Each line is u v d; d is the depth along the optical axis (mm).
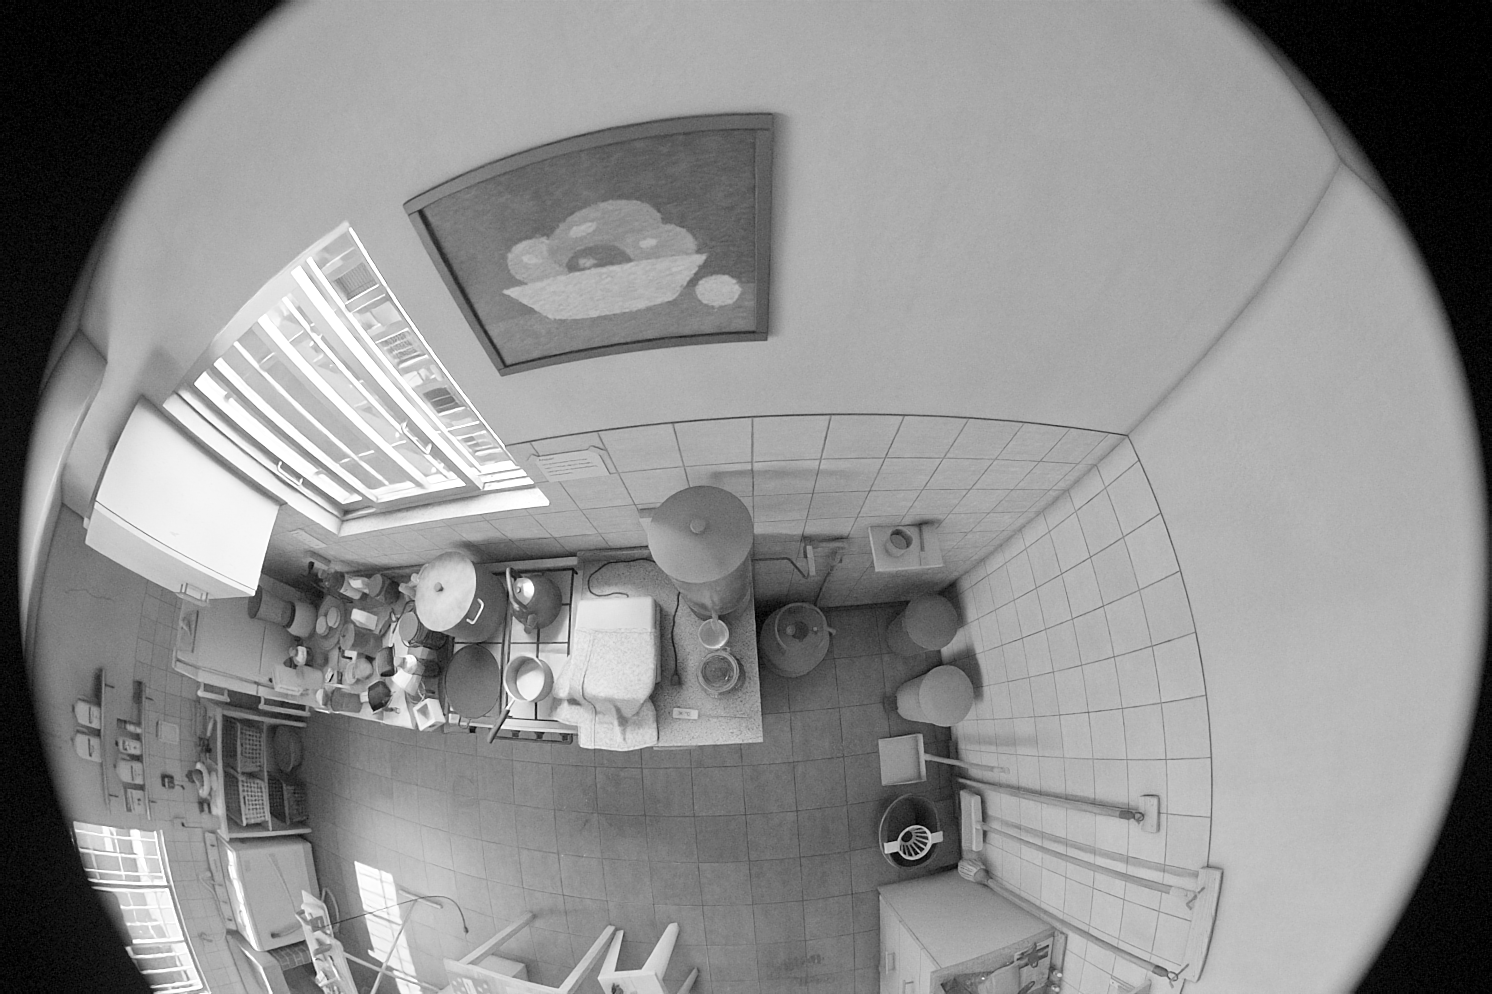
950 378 662
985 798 1522
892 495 1069
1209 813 446
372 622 1207
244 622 889
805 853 1728
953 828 1722
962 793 1595
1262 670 392
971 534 1354
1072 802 931
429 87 134
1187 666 610
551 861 1674
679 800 1824
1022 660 1343
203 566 419
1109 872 663
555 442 758
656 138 275
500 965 1322
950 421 775
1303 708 268
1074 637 1056
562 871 1658
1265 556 399
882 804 1783
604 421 727
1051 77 151
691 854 1725
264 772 1267
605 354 559
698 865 1705
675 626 1244
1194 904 369
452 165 237
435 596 1033
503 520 1030
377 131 148
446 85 142
